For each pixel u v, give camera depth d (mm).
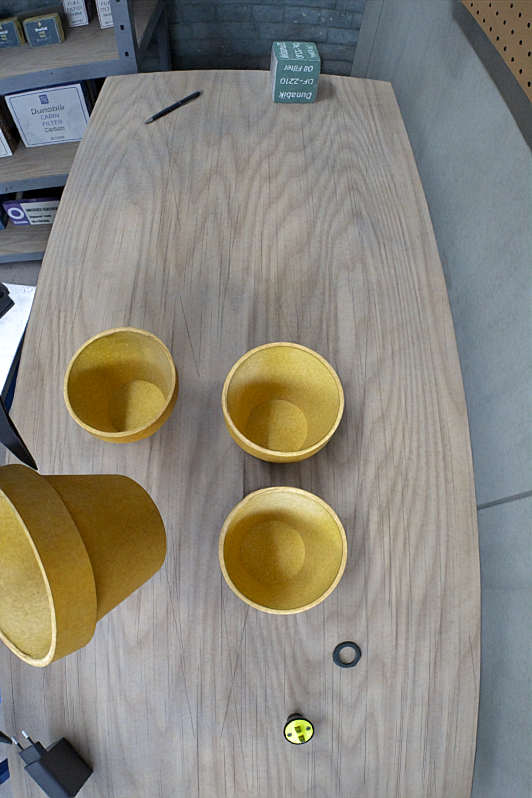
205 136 725
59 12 944
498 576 546
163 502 535
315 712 465
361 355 607
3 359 630
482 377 624
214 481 546
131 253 639
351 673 482
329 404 500
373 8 976
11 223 1577
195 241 650
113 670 468
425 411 588
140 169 694
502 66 465
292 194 688
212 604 501
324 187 697
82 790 410
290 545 524
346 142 738
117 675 466
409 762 444
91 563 233
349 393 589
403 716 465
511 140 487
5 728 427
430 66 695
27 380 572
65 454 545
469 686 478
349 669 484
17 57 857
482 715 518
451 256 713
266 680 476
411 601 512
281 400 578
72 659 467
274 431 565
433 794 428
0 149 1181
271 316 617
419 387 598
